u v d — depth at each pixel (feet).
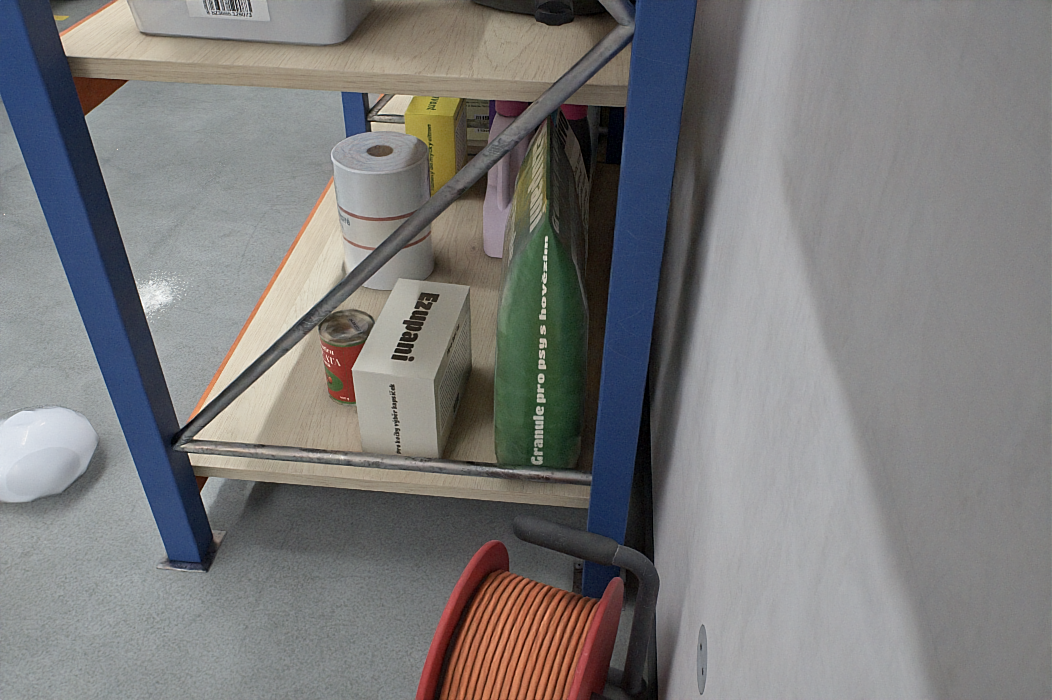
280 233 5.976
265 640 3.478
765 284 1.734
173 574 3.721
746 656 1.661
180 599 3.622
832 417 1.218
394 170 4.244
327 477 3.573
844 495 1.139
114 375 3.119
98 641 3.459
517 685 2.550
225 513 3.994
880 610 0.981
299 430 3.779
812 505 1.286
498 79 2.482
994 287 0.764
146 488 3.483
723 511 2.020
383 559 3.806
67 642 3.453
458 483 3.552
